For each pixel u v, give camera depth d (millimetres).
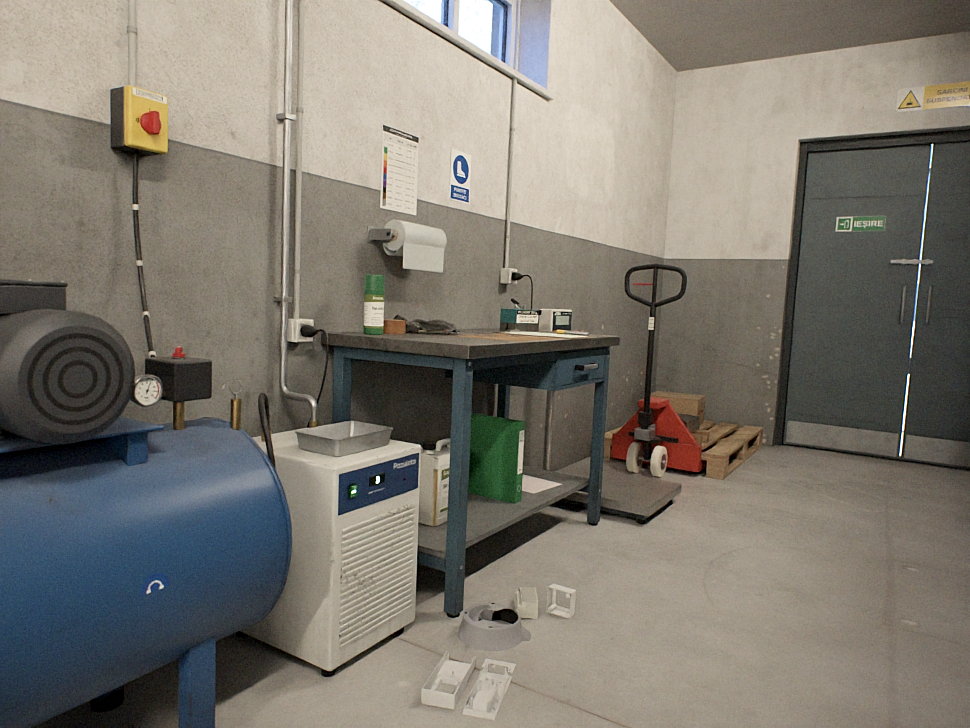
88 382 1111
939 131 4391
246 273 2004
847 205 4720
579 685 1750
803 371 4930
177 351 1434
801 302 4911
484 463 2687
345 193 2318
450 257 2872
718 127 5032
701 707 1677
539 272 3562
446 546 2078
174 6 1745
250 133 1973
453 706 1615
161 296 1784
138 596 1182
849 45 4515
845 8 3972
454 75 2784
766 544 2871
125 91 1590
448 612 2088
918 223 4506
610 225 4321
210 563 1304
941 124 4309
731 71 4961
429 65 2641
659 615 2166
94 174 1613
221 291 1937
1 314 1162
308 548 1717
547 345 2380
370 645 1828
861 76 4527
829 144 4730
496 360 2151
